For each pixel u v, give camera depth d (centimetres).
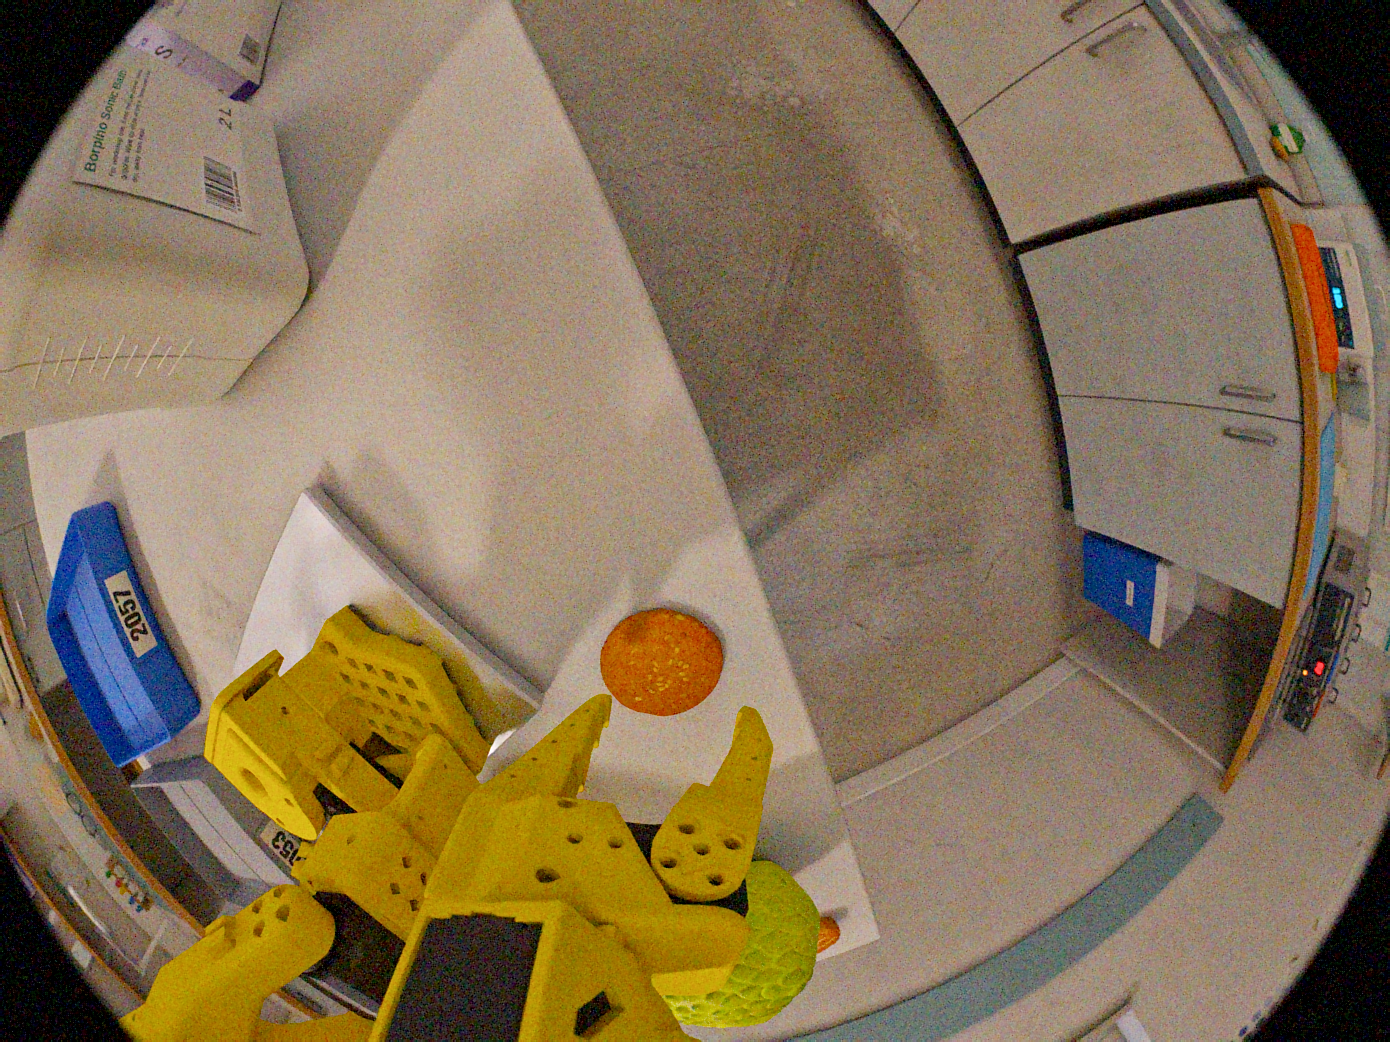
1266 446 36.7
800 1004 70.1
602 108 80.9
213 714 8.8
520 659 18.0
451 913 5.1
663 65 77.9
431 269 13.8
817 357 102.2
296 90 9.4
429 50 10.4
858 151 88.0
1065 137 50.0
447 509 16.2
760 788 11.4
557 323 14.9
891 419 107.3
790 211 92.2
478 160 12.8
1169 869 46.9
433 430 15.4
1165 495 69.8
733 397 103.2
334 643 14.1
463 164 12.7
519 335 14.9
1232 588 83.0
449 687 16.2
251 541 15.6
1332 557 28.7
